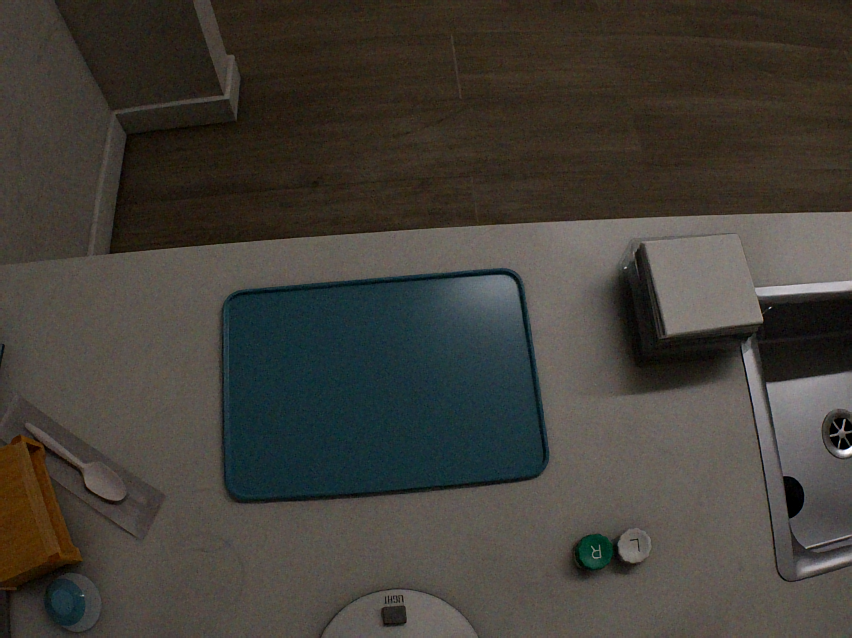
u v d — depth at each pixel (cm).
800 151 170.8
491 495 62.9
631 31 185.4
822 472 75.4
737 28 188.3
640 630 57.7
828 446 76.5
